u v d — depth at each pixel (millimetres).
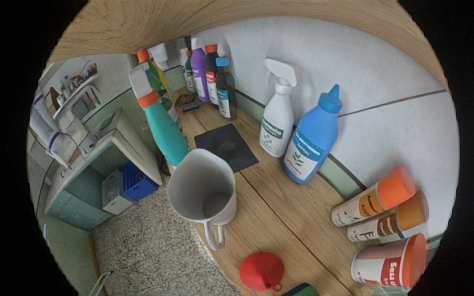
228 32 310
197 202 247
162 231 968
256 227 245
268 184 308
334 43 128
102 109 726
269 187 303
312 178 310
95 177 889
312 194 283
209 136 417
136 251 772
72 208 413
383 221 112
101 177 1018
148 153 1307
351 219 174
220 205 274
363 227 159
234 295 621
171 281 650
